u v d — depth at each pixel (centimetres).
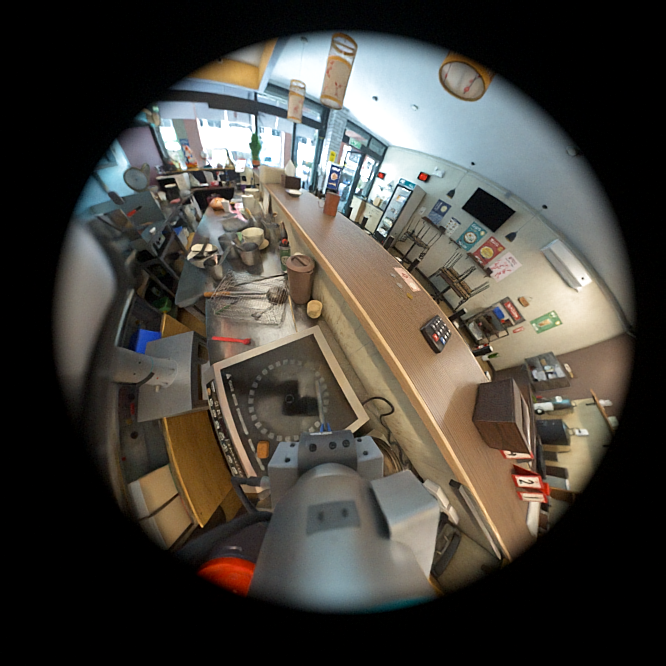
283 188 80.6
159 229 54.6
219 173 130.5
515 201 104.9
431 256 293.3
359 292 32.9
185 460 29.4
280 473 7.6
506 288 174.1
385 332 28.7
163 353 36.0
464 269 237.0
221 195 164.1
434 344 30.0
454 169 153.9
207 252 49.6
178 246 92.3
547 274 104.9
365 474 8.7
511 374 177.6
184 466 27.1
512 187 92.1
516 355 179.5
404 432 37.0
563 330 96.5
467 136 69.7
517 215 112.7
